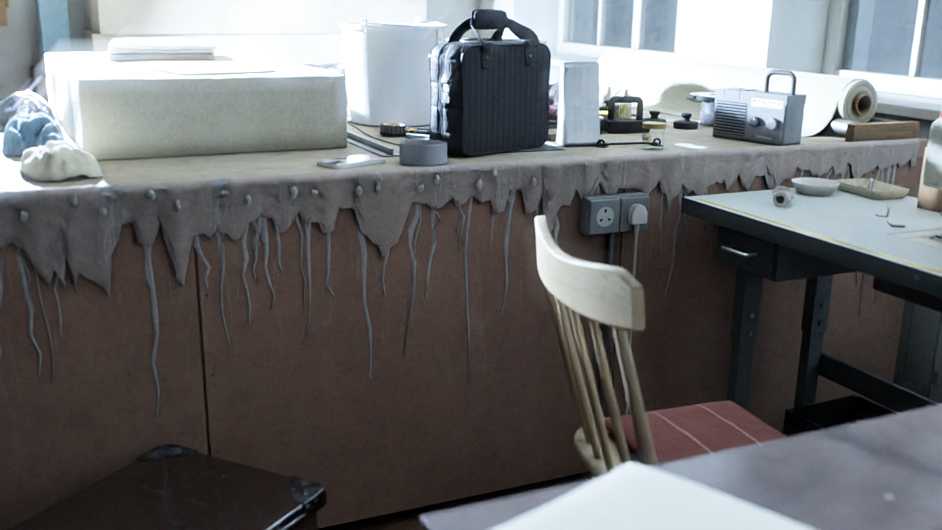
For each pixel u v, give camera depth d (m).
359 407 2.315
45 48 4.531
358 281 2.226
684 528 0.975
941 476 1.154
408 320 2.305
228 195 2.033
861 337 2.983
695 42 3.988
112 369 2.044
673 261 2.593
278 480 1.919
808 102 2.975
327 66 3.347
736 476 1.144
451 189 2.253
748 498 1.094
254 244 2.099
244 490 1.878
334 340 2.241
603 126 2.876
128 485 1.888
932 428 1.284
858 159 2.762
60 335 1.981
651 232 2.539
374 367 2.303
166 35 4.483
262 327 2.159
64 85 2.521
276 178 2.073
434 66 2.360
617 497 1.036
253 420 2.209
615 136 2.807
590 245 2.469
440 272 2.309
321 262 2.176
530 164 2.320
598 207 2.394
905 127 2.842
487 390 2.456
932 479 1.146
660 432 1.845
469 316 2.375
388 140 2.644
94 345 2.015
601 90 3.934
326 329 2.225
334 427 2.301
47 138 2.296
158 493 1.860
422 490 2.454
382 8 4.893
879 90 3.515
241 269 2.103
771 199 2.482
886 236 2.113
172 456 2.005
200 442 2.170
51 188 1.896
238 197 2.045
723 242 2.383
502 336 2.431
